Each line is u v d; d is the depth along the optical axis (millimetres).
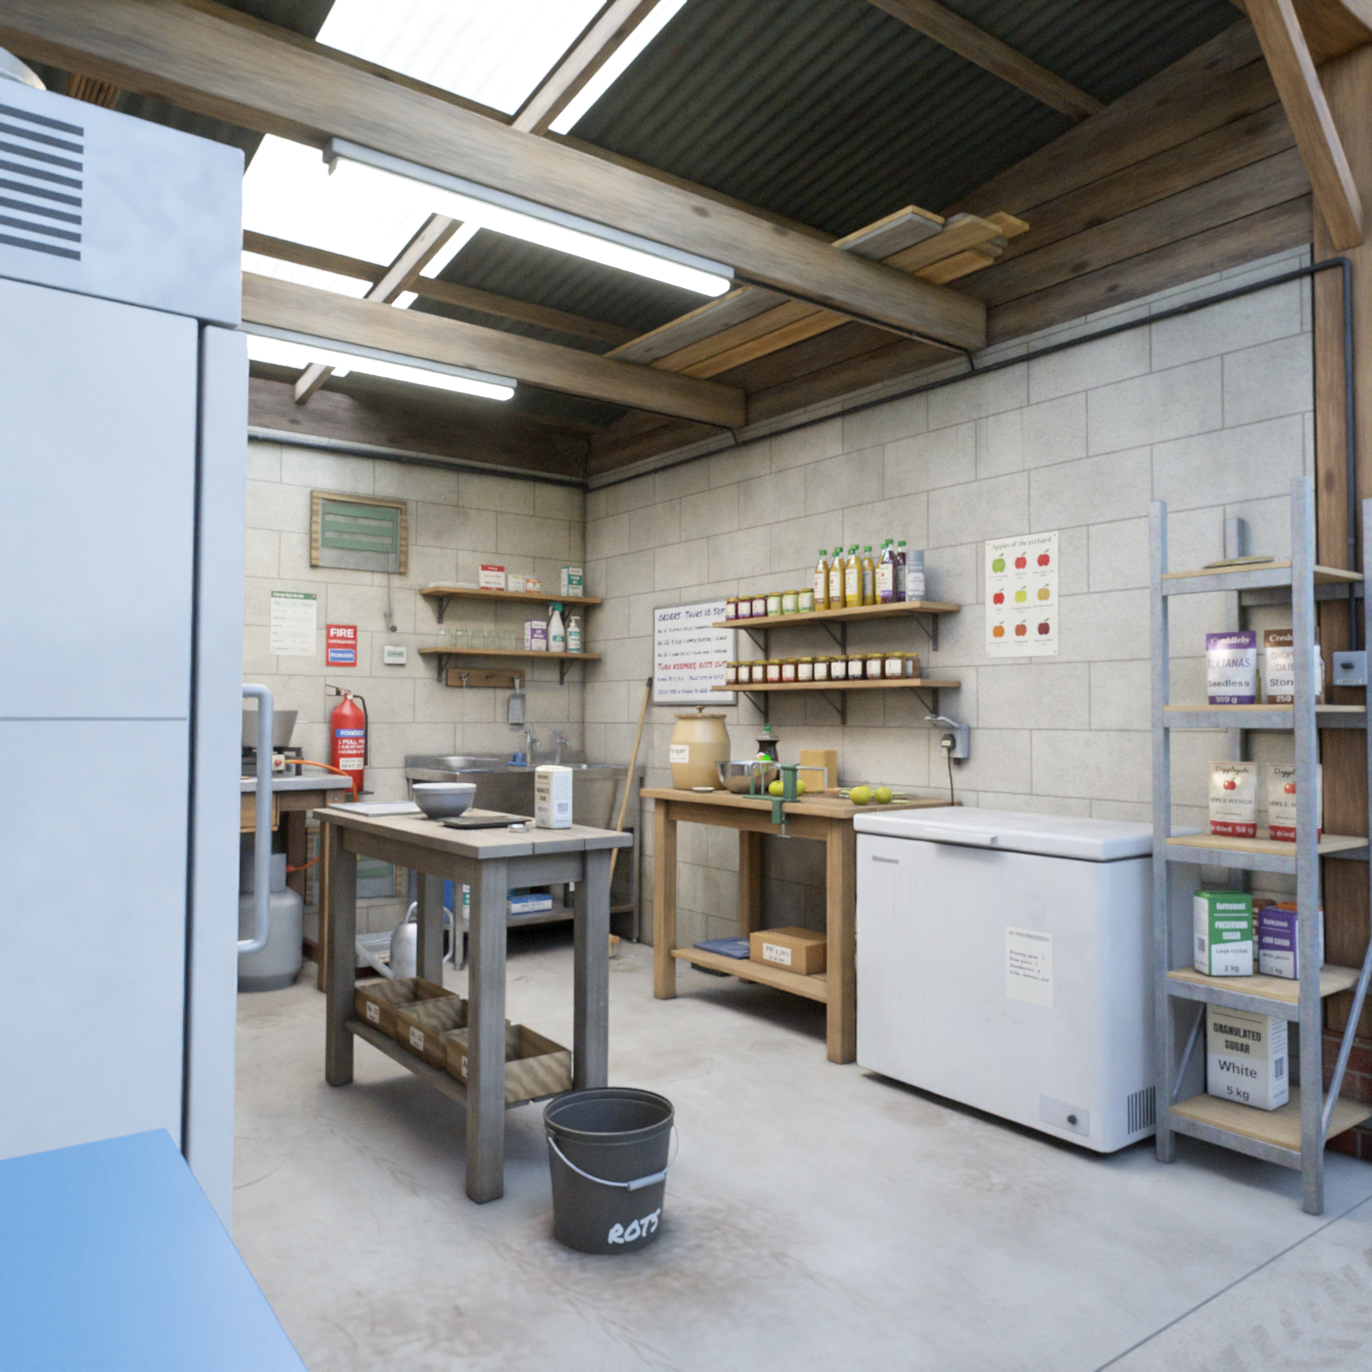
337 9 3059
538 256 4431
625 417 5849
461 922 4955
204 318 1407
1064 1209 2569
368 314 3919
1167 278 3382
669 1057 3697
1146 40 3457
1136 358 3445
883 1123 3106
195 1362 582
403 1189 2663
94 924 1310
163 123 3461
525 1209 2558
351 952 3440
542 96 3269
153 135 1373
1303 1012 2572
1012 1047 3024
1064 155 3689
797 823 3852
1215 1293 2197
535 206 2810
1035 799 3702
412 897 5360
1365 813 2882
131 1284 662
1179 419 3326
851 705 4407
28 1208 762
